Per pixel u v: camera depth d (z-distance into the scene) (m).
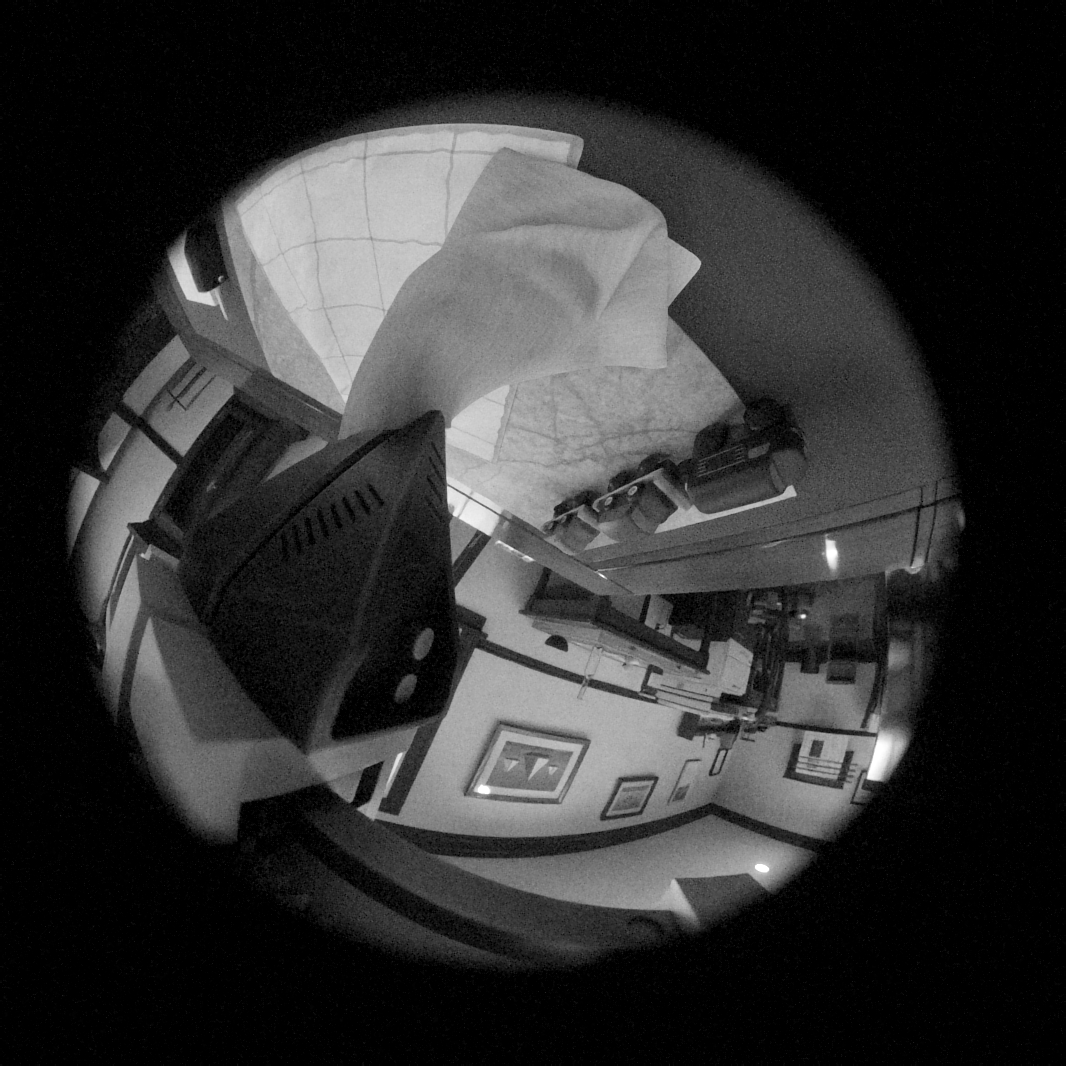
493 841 1.122
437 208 0.067
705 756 2.067
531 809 1.298
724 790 2.033
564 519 0.223
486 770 1.254
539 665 1.539
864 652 1.453
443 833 1.046
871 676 1.243
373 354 0.054
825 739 1.297
